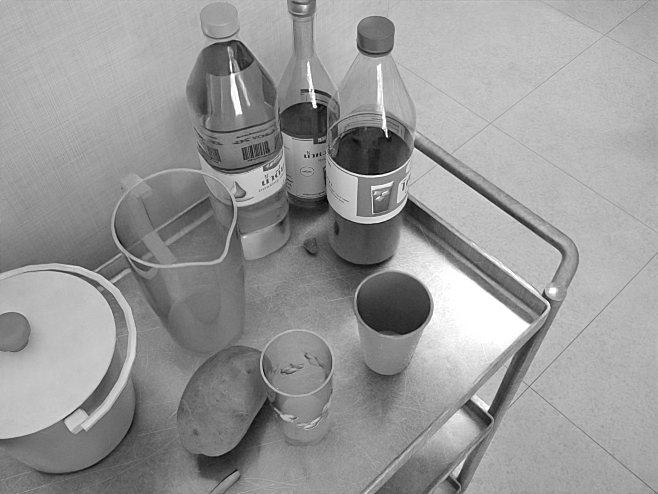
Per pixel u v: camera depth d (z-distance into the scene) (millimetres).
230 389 660
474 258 825
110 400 593
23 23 592
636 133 2049
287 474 691
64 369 592
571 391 1580
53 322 616
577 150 2012
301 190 855
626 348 1642
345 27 911
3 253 732
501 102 2131
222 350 704
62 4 607
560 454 1496
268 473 692
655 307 1706
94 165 748
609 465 1481
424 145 905
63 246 789
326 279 825
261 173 722
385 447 706
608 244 1817
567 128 2064
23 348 599
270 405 667
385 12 954
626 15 2373
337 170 714
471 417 1076
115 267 820
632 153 2003
